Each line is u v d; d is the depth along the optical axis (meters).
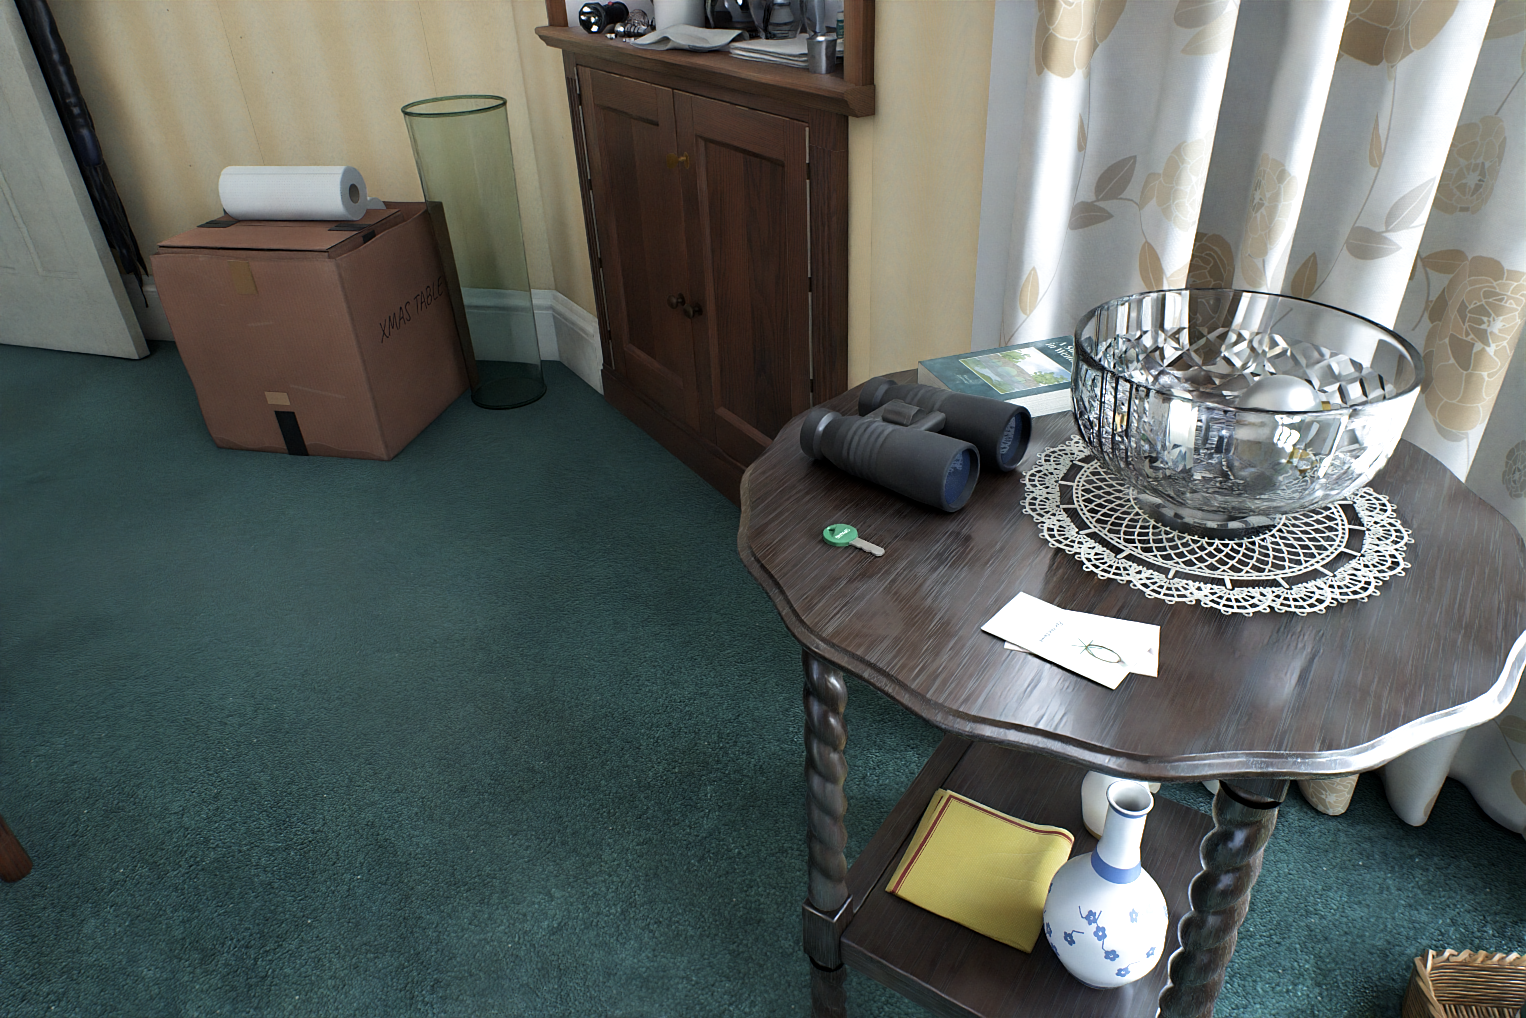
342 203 2.145
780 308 1.693
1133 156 1.023
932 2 1.200
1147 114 0.995
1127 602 0.663
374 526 2.028
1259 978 1.131
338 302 2.067
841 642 0.639
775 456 0.852
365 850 1.333
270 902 1.269
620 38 1.865
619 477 2.160
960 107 1.215
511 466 2.220
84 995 1.169
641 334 2.223
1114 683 0.594
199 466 2.277
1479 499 0.753
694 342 1.983
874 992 1.135
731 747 1.467
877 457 0.772
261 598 1.831
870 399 0.864
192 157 2.654
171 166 2.681
